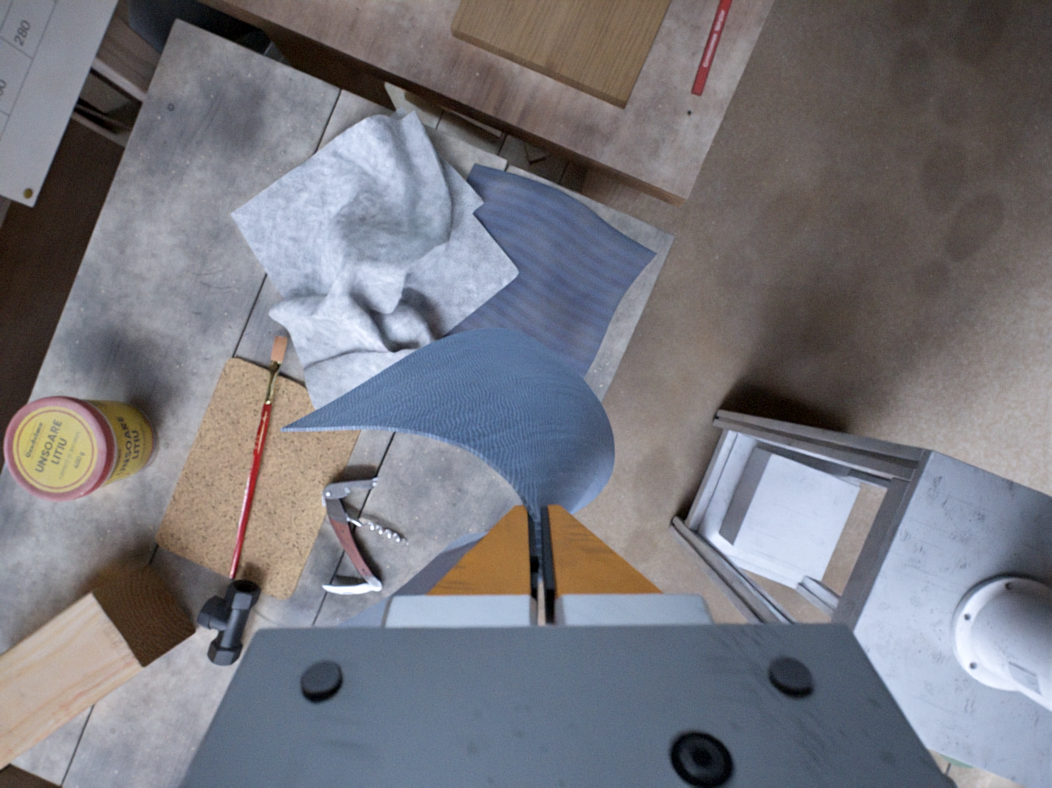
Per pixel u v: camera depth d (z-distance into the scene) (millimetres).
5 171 481
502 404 239
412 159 592
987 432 1443
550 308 616
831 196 1427
